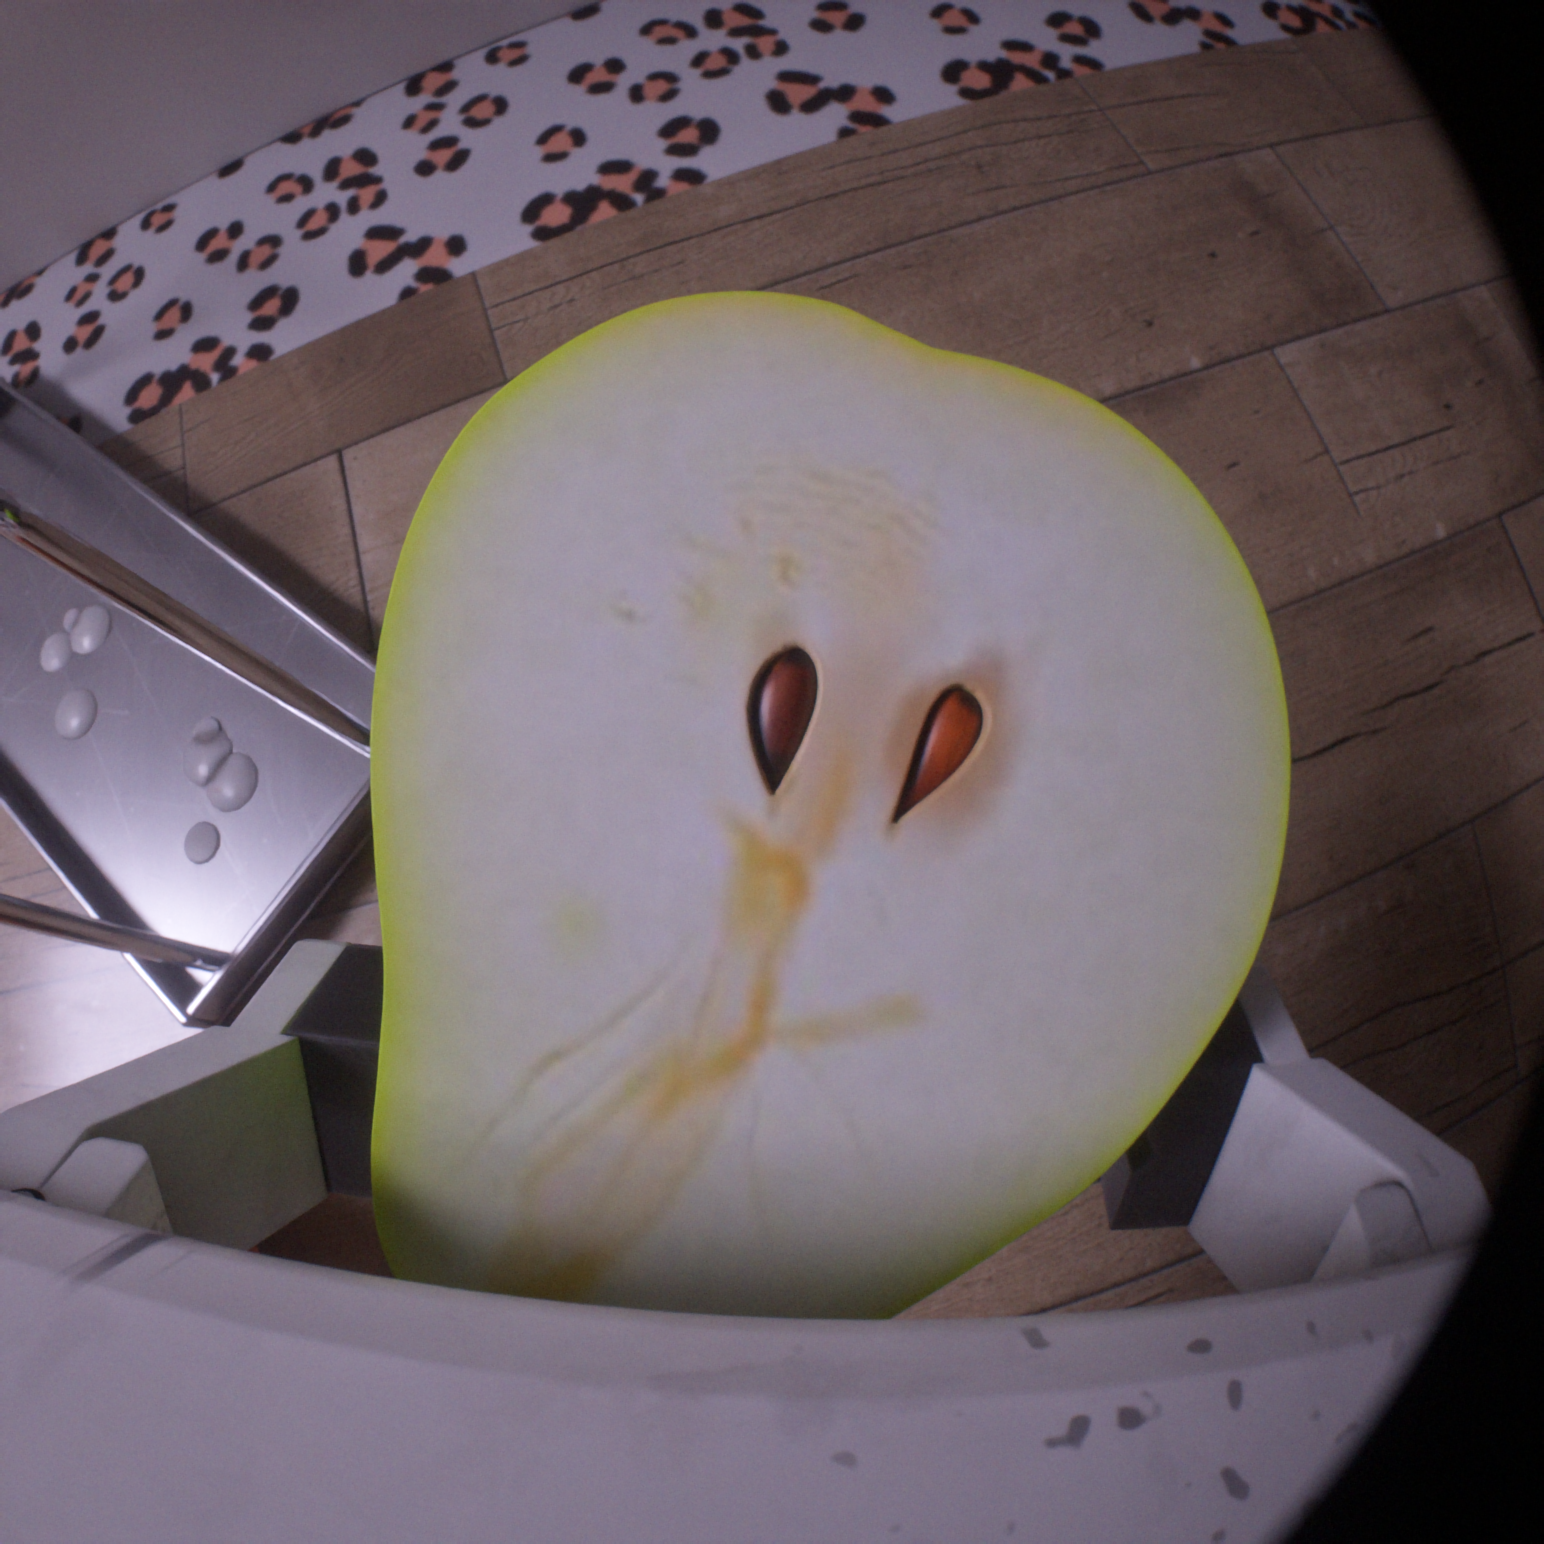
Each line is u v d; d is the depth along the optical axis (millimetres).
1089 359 211
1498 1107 117
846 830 71
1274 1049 62
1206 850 61
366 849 263
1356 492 170
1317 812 162
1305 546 175
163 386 346
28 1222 60
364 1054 89
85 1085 85
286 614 290
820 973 71
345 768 268
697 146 281
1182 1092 65
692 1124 73
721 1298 71
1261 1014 66
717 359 75
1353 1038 145
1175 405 198
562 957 78
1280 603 176
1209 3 209
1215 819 60
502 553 80
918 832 69
